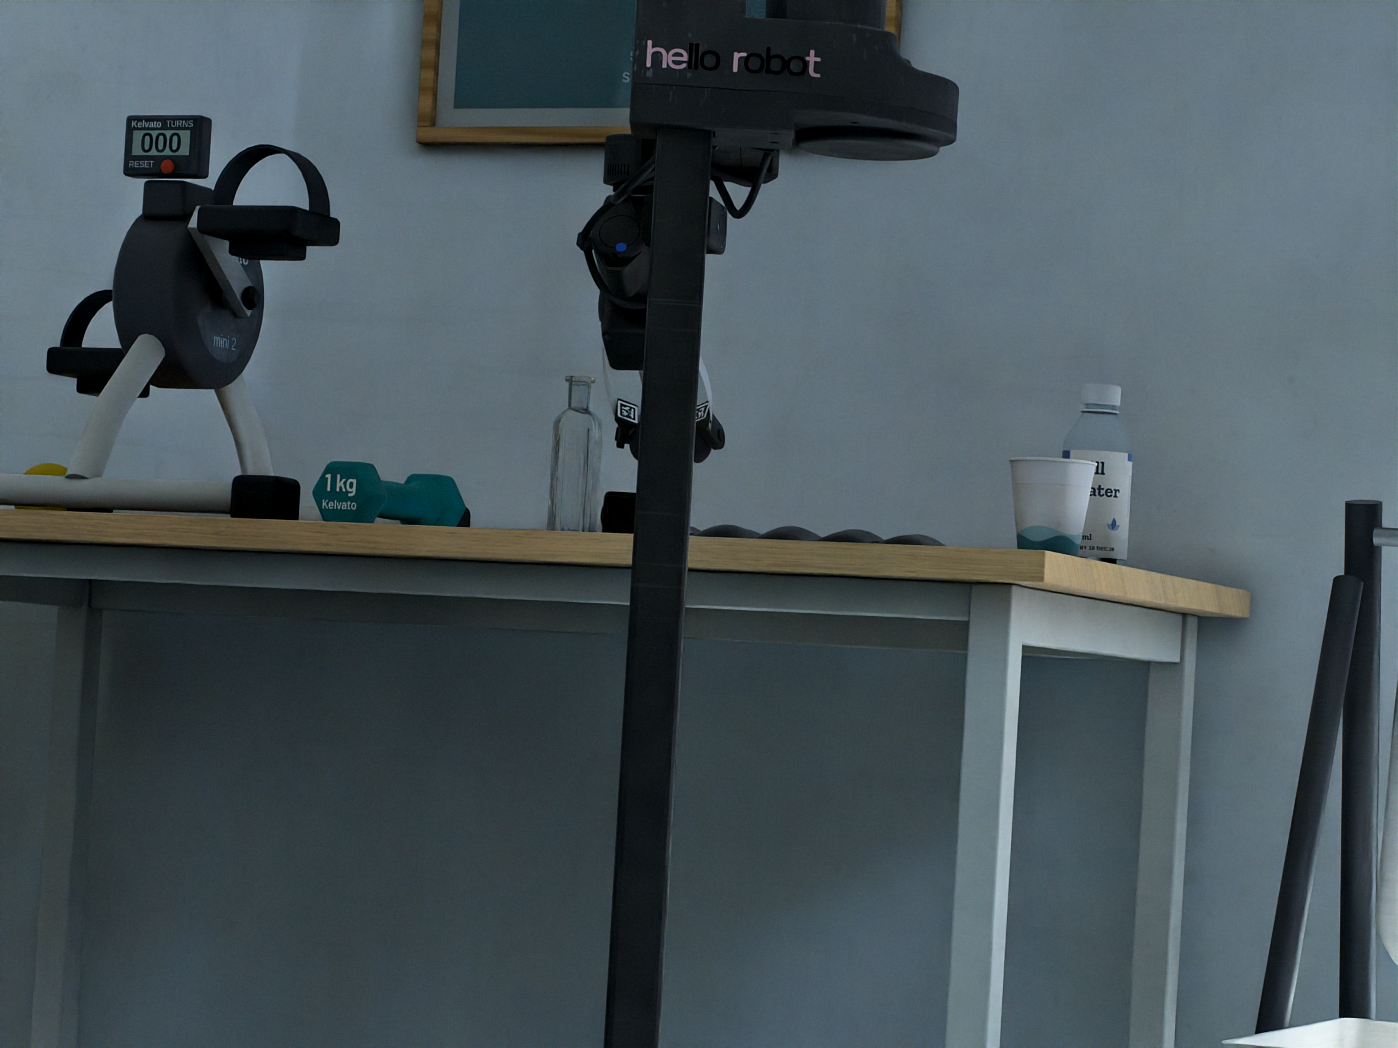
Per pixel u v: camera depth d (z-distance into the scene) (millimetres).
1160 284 3773
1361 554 3429
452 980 4015
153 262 3671
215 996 4115
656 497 2799
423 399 4056
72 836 4086
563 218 4006
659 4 2790
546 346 4007
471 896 4012
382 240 4081
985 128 3845
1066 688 3790
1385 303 3693
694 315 2802
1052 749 3793
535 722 3994
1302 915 3260
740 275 3933
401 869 4042
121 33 4206
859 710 3867
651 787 2794
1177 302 3766
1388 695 3676
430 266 4059
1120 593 3329
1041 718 3798
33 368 4228
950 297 3851
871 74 2805
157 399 4170
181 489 3535
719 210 3116
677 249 2803
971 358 3840
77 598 4083
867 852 3857
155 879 4147
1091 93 3807
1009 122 3836
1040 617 3273
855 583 3242
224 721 4125
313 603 3999
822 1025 3867
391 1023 4039
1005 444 3823
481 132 4023
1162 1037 3651
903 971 3839
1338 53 3719
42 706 4206
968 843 3192
